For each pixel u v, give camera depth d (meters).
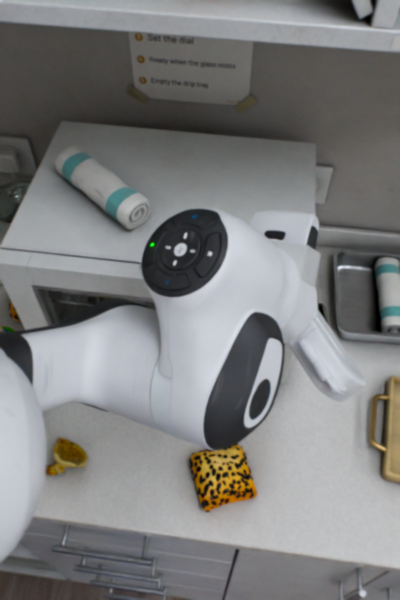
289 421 0.829
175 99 0.839
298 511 0.748
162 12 0.431
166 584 1.203
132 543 0.867
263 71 0.785
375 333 0.882
